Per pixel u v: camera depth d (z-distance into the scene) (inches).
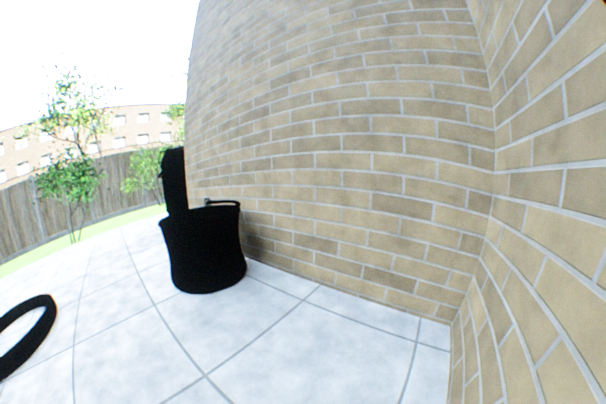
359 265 26.48
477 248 14.47
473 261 15.16
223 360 18.16
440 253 18.16
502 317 7.03
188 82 37.92
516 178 6.39
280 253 36.01
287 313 25.85
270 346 20.37
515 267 6.67
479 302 11.95
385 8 7.63
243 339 21.33
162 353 17.73
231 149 35.35
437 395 10.85
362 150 20.58
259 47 21.41
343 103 19.22
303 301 28.26
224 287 31.12
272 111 26.24
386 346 18.65
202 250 27.80
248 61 24.18
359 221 24.41
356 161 21.68
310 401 13.67
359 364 17.02
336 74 17.58
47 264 40.46
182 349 18.89
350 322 23.34
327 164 24.40
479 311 11.37
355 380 15.24
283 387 15.27
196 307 26.72
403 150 17.28
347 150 21.83
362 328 22.04
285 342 20.93
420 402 10.93
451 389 10.17
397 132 16.79
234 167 36.49
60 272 34.42
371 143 19.47
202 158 43.28
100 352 14.85
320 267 31.16
